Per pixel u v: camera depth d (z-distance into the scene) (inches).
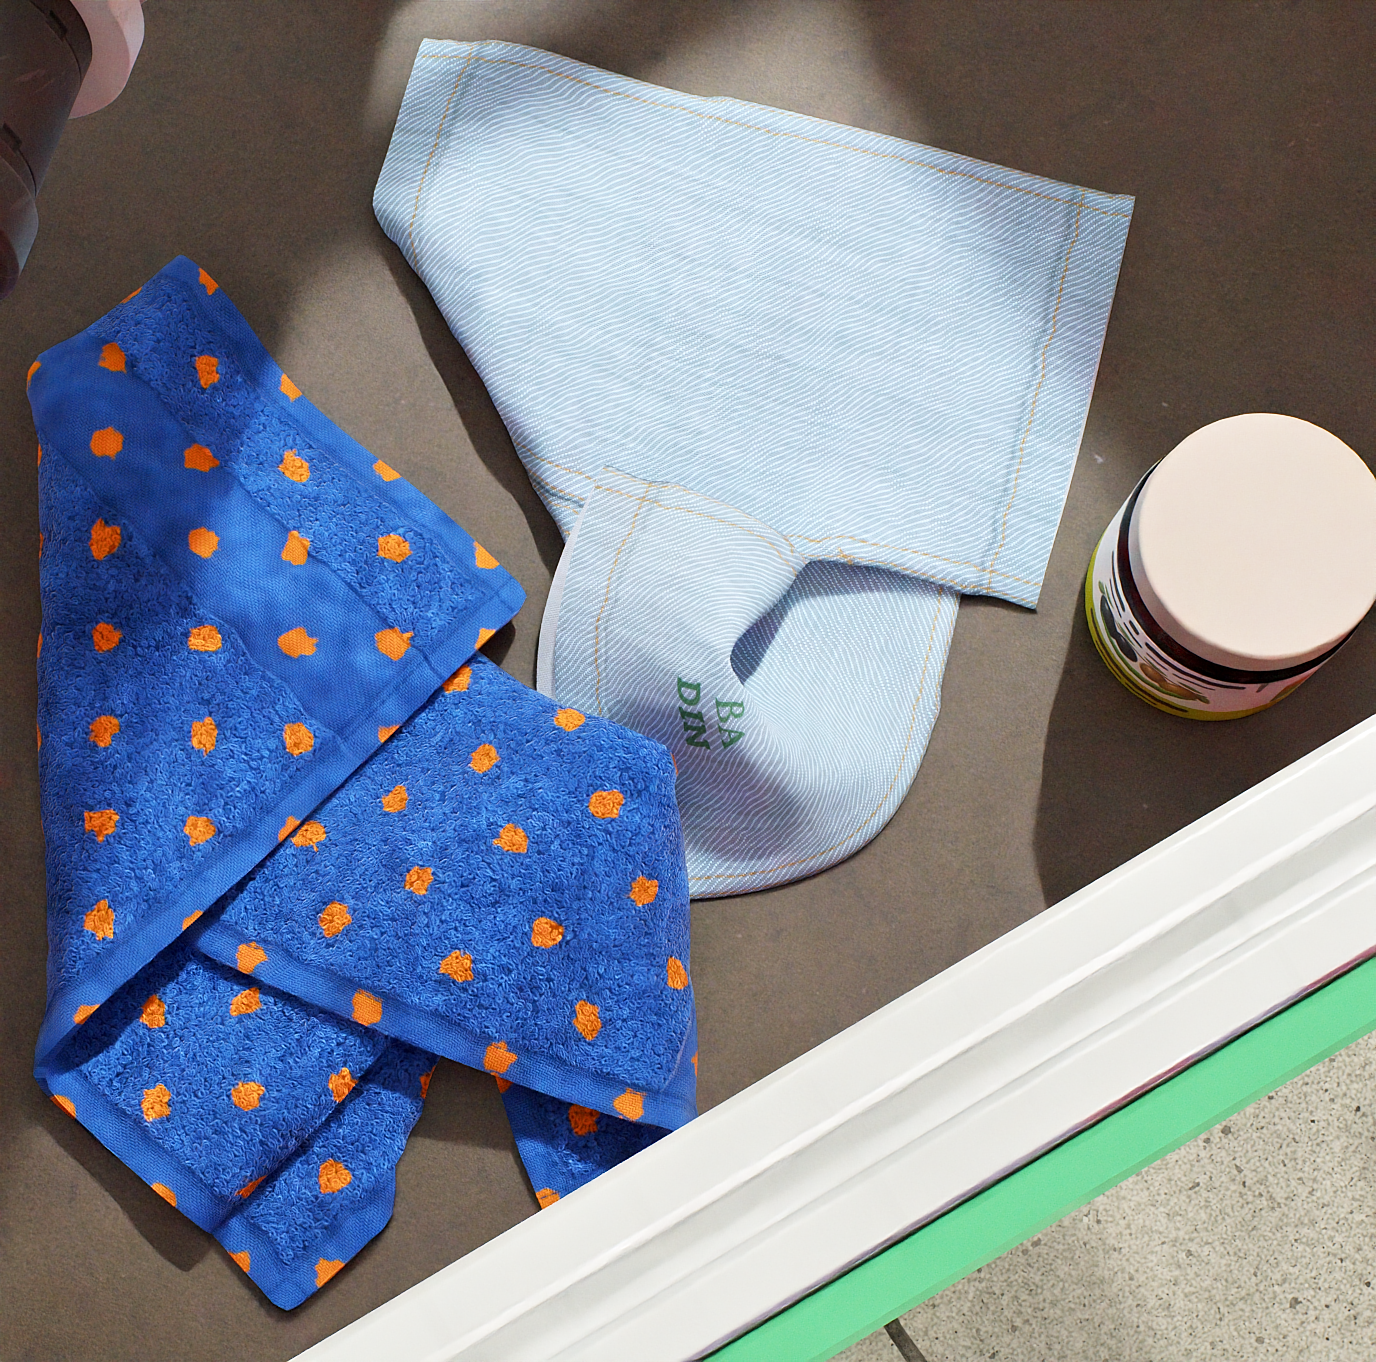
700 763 39.23
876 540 40.19
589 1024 38.92
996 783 40.19
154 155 41.17
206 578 39.39
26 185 26.23
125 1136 39.17
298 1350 39.26
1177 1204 75.27
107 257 40.99
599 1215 13.76
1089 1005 14.06
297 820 39.56
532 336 40.10
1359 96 41.35
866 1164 13.97
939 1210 13.79
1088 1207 75.25
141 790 39.25
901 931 39.95
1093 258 40.80
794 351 40.67
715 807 39.54
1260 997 13.89
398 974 38.82
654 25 41.42
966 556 40.35
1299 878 14.14
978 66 41.37
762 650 40.21
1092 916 13.93
